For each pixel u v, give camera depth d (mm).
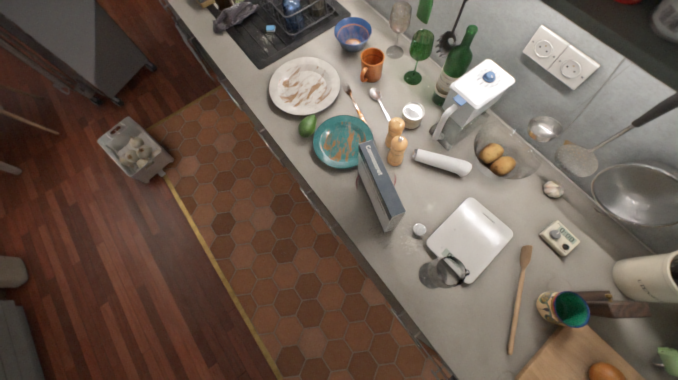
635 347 757
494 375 749
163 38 2447
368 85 1089
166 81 2283
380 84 1088
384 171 746
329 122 1018
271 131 1036
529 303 805
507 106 953
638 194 748
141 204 1924
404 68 1110
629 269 771
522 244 861
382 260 862
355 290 1679
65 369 1598
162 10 2567
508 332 782
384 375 1524
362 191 941
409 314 808
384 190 728
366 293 1670
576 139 823
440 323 797
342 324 1619
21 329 1581
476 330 787
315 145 987
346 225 904
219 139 2075
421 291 827
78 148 2099
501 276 832
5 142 2144
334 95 1053
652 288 713
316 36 1181
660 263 697
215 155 2031
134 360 1599
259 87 1107
